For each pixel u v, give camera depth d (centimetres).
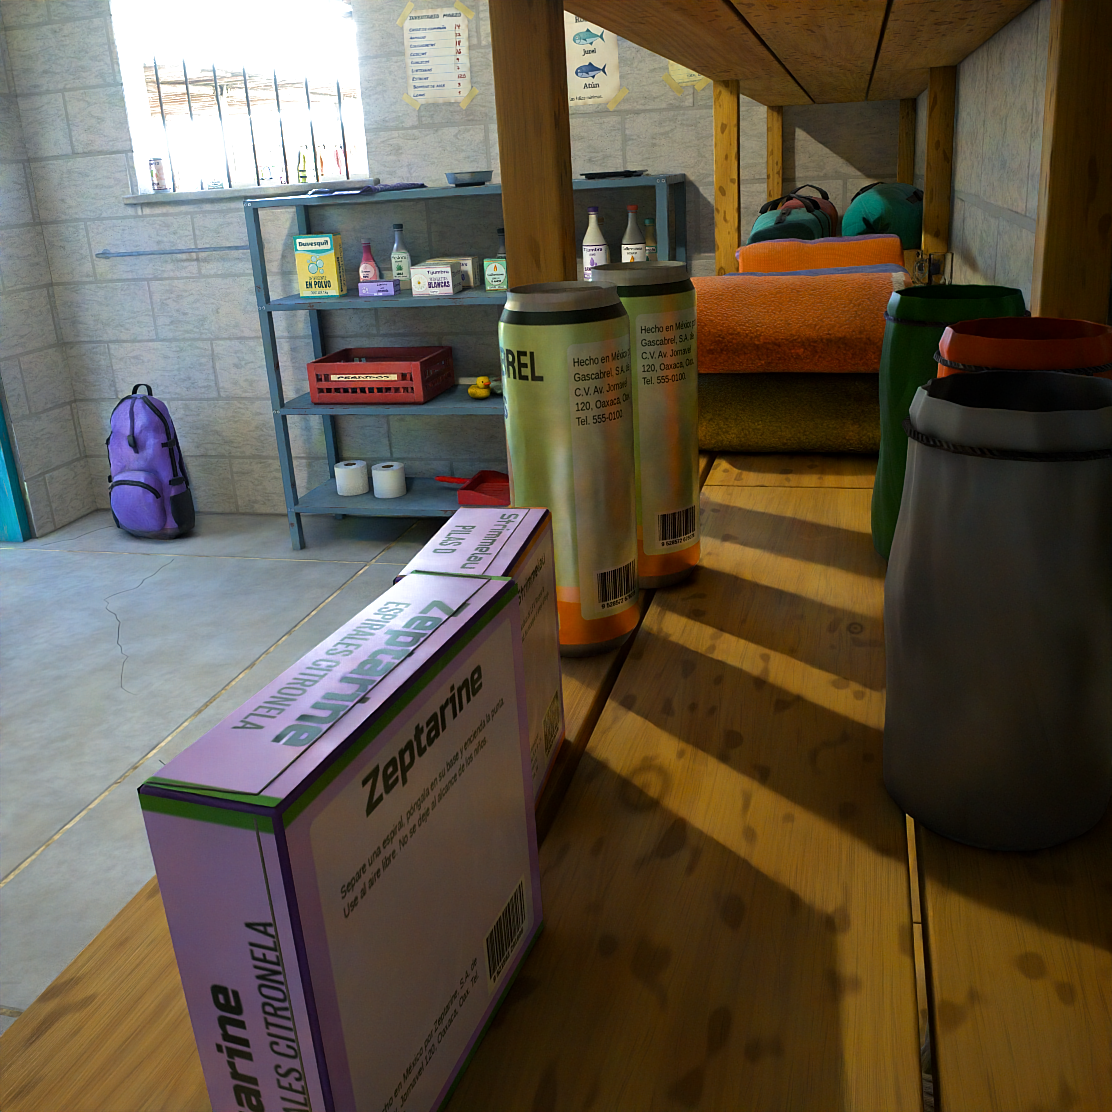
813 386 94.2
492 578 32.8
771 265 169.1
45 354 402.9
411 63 343.2
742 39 126.6
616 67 328.6
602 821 43.0
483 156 348.3
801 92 248.5
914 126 308.0
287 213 371.6
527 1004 33.8
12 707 269.9
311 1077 23.8
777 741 48.1
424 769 27.5
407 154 354.2
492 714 31.5
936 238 195.1
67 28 368.3
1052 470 34.3
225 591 339.1
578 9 94.4
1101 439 34.0
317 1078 23.7
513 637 32.7
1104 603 36.0
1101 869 38.2
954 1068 30.3
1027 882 37.8
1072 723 36.8
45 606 335.5
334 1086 24.0
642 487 63.0
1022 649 36.2
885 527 66.4
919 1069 30.4
